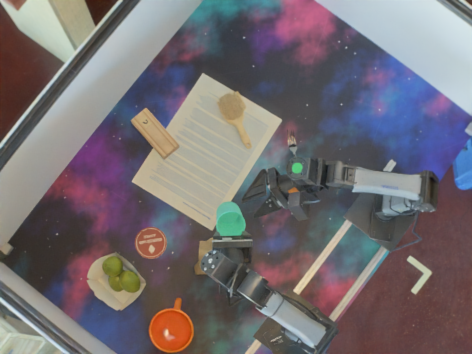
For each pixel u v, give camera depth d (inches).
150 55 92.02
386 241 90.62
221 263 69.50
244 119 93.35
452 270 127.63
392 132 93.26
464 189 129.03
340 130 93.26
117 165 92.77
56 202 92.30
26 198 87.32
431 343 126.40
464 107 92.92
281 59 94.15
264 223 92.10
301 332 71.00
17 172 78.95
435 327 126.67
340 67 94.07
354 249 91.81
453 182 129.14
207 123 93.29
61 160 89.51
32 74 130.91
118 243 91.82
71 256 91.66
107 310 91.03
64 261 91.59
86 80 78.65
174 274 91.47
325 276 91.48
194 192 92.44
